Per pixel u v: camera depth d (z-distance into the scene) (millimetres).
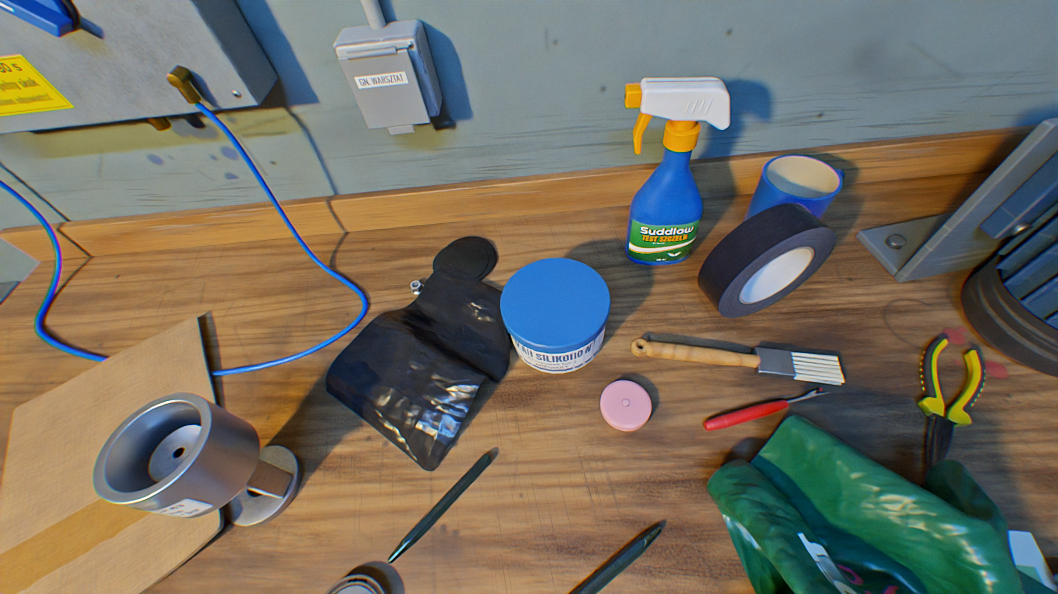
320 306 542
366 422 440
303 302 548
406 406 419
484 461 395
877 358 431
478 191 571
